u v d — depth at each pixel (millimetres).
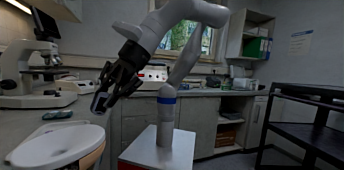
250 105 1626
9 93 569
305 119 1611
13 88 557
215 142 1653
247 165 1553
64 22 1312
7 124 421
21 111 533
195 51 577
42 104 561
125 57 300
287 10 1790
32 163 186
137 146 651
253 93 1547
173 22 343
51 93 622
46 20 569
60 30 1313
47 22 573
